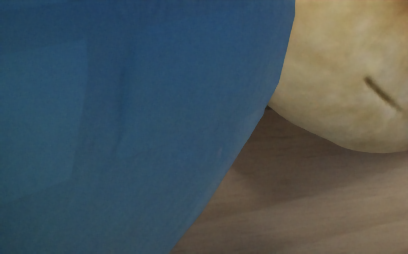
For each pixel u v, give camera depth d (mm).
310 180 124
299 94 88
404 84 89
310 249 134
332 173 126
